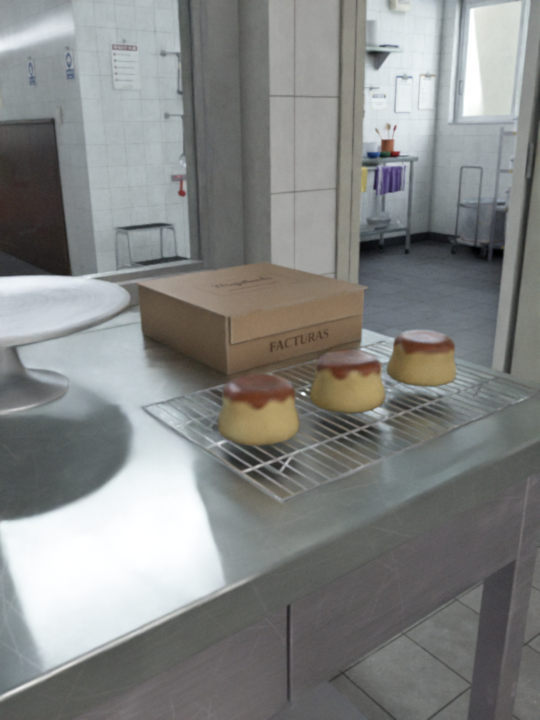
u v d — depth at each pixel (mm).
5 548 466
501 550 705
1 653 372
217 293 858
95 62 4532
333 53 1101
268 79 1043
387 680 1474
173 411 688
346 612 566
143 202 5010
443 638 1592
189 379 774
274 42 1029
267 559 451
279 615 511
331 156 1155
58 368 815
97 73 4559
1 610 406
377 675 1487
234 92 1099
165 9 4727
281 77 1053
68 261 5336
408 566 605
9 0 5210
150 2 4650
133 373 795
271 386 583
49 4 4628
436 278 5306
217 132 1100
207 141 1107
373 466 571
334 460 546
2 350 716
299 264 1175
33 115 5312
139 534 480
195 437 629
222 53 1068
